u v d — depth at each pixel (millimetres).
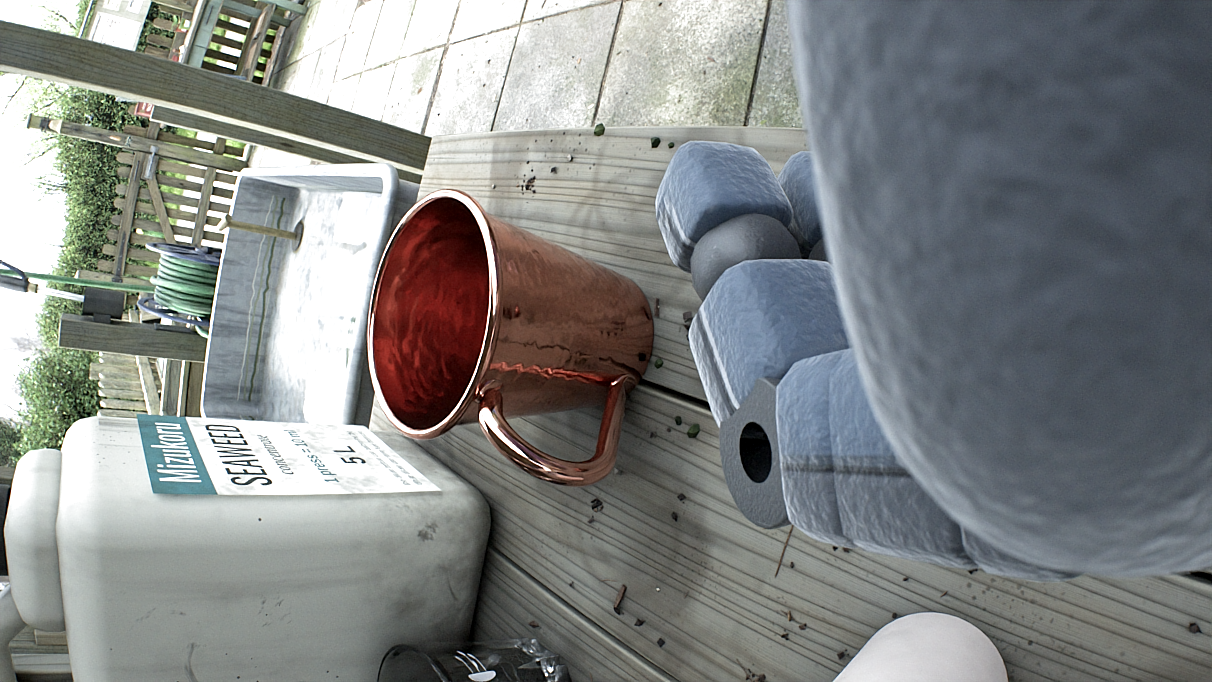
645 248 298
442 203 245
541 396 245
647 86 1502
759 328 66
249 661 248
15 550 183
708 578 252
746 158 83
